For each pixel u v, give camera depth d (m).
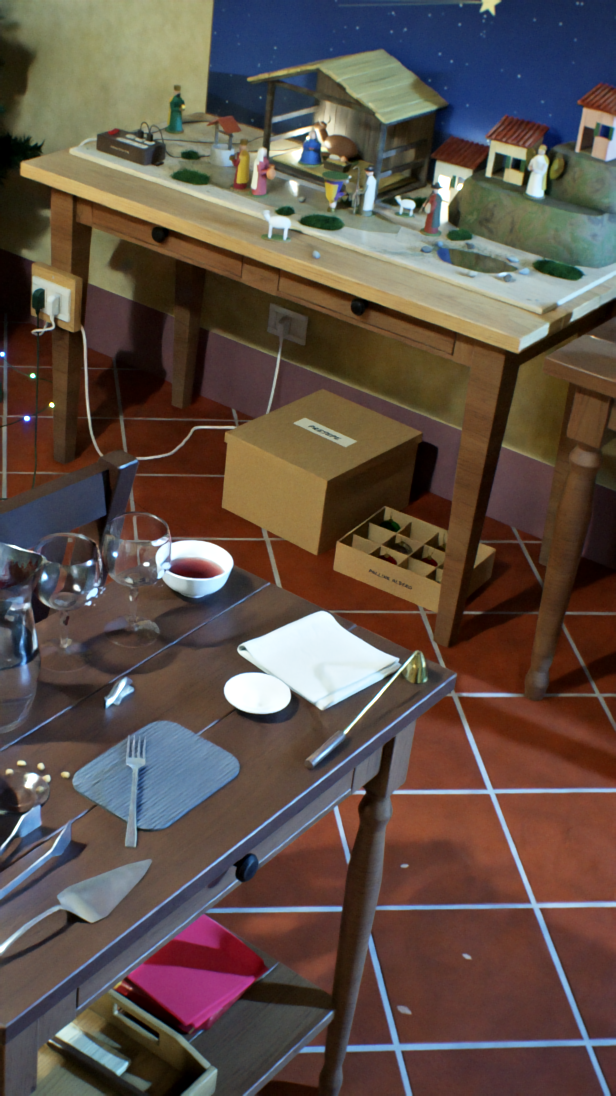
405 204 3.497
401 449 3.870
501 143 3.414
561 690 3.394
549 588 3.211
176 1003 2.259
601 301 3.246
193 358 4.336
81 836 1.744
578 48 3.370
